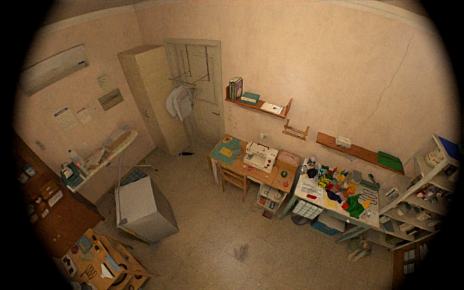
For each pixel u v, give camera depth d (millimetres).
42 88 1103
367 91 1116
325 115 1451
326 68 1197
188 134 3023
